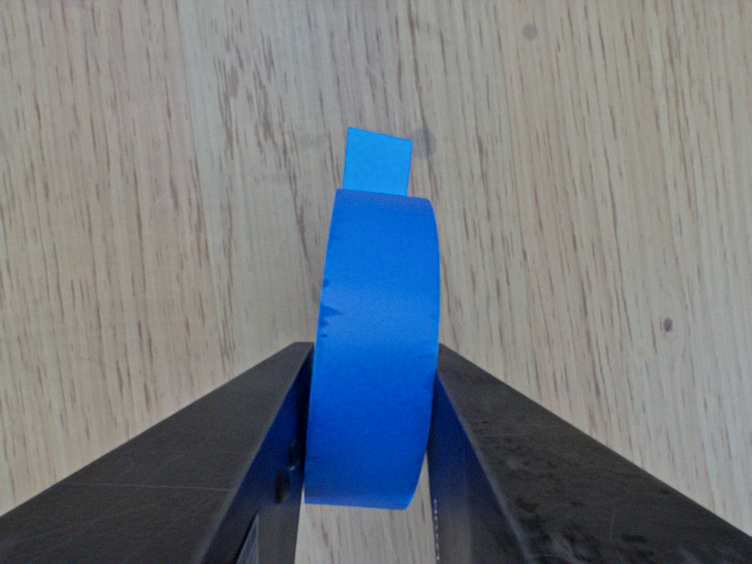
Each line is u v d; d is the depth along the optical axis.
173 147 0.180
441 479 0.089
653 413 0.195
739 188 0.196
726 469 0.198
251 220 0.182
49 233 0.177
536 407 0.078
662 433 0.196
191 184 0.180
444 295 0.188
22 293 0.177
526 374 0.191
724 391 0.197
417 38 0.185
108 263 0.179
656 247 0.194
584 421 0.193
